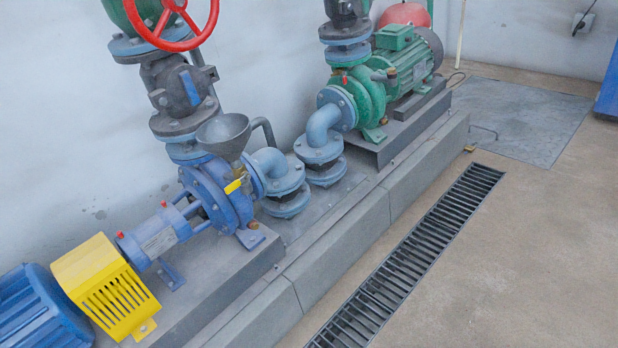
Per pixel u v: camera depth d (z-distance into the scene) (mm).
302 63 1661
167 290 1047
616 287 1130
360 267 1356
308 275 1169
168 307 1001
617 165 1522
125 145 1225
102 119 1145
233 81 1437
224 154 793
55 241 1171
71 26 1002
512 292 1179
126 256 915
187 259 1126
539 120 1849
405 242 1418
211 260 1106
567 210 1390
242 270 1071
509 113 1939
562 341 1039
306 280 1171
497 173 1634
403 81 1428
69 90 1053
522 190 1508
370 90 1276
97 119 1135
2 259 1079
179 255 1144
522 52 2227
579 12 1911
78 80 1061
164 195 1398
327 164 1330
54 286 837
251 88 1510
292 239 1245
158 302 987
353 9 1103
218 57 1355
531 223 1374
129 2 580
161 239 948
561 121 1811
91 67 1073
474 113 1994
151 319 977
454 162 1714
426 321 1156
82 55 1046
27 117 1003
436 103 1584
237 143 777
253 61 1471
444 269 1288
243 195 990
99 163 1186
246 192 908
